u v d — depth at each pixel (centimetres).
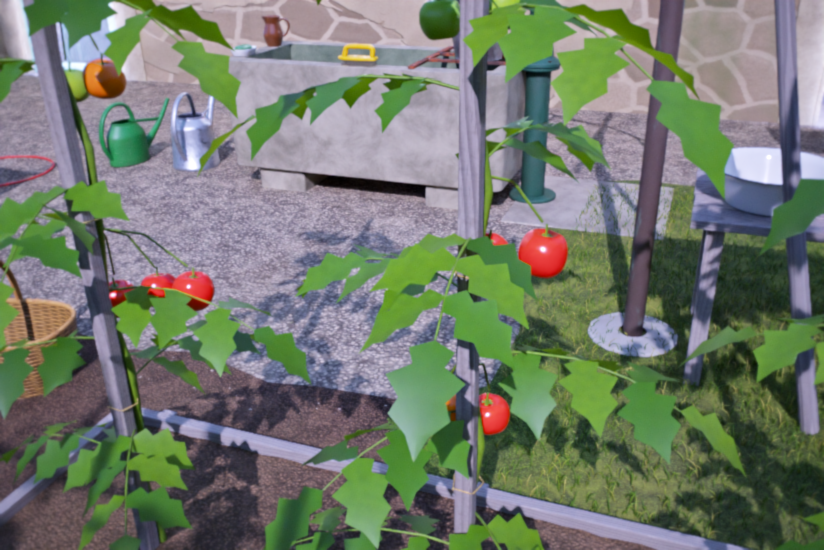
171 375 207.2
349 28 504.7
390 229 300.1
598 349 215.8
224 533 140.7
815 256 270.6
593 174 358.2
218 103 504.4
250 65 321.4
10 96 534.0
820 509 157.5
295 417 189.1
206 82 87.0
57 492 151.8
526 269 86.3
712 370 205.2
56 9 93.4
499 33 72.5
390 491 150.0
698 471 168.6
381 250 281.6
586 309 236.1
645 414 90.2
